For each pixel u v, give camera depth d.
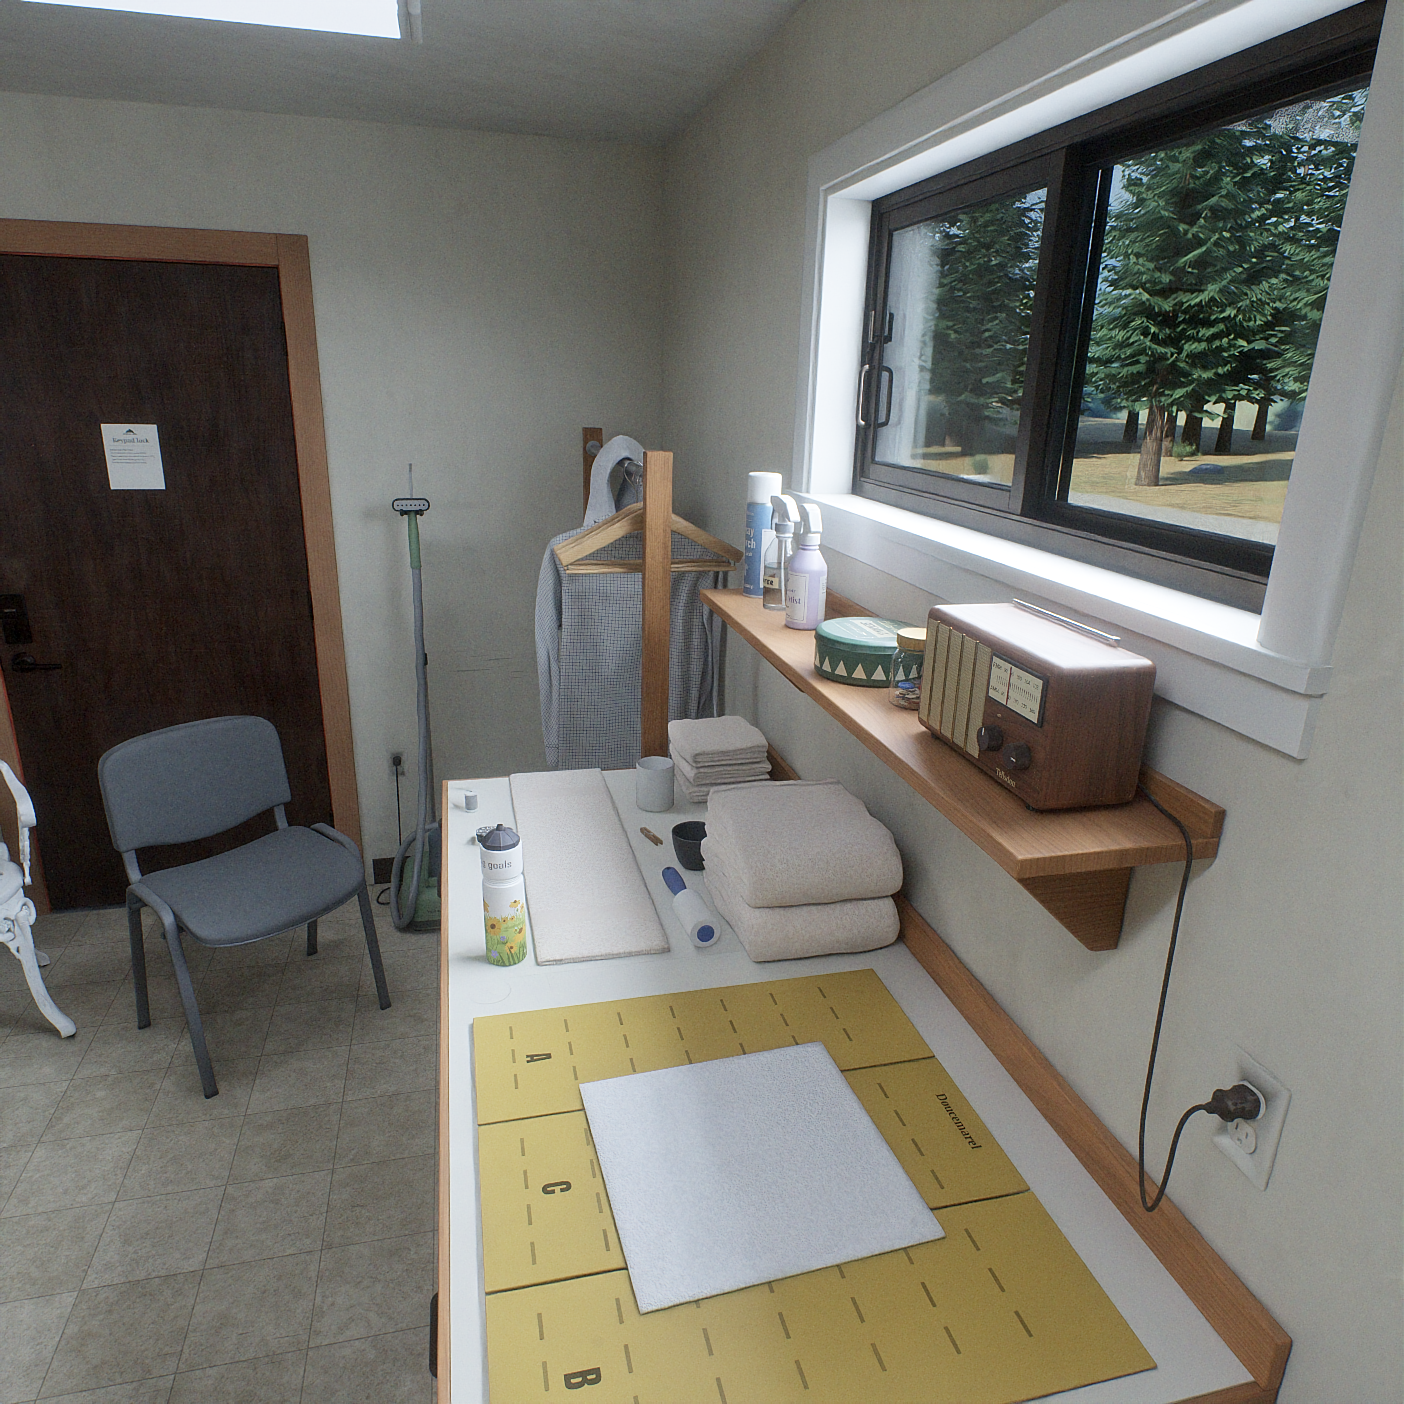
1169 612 0.985
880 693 1.337
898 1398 0.862
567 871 1.768
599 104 2.577
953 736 1.096
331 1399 1.754
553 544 2.451
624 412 3.241
